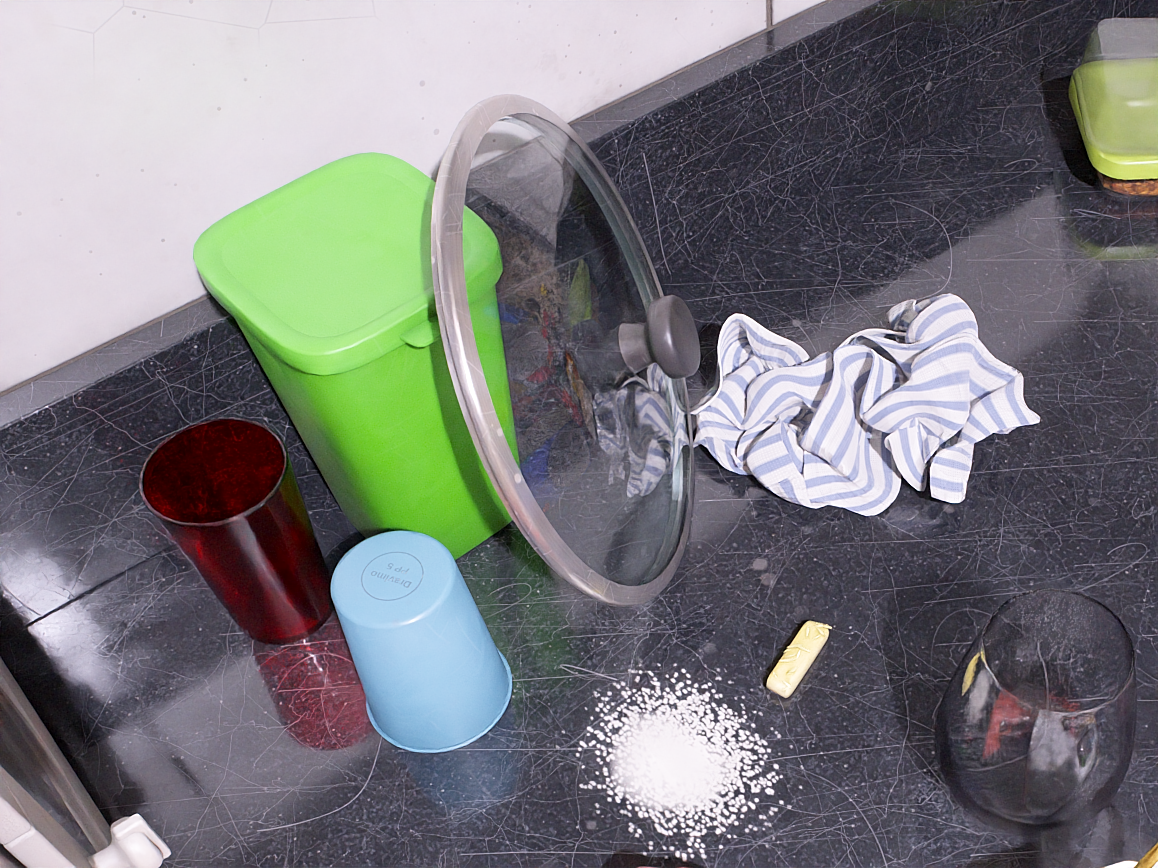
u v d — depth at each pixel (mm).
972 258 861
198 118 605
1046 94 955
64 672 681
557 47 707
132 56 569
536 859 630
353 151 667
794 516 744
